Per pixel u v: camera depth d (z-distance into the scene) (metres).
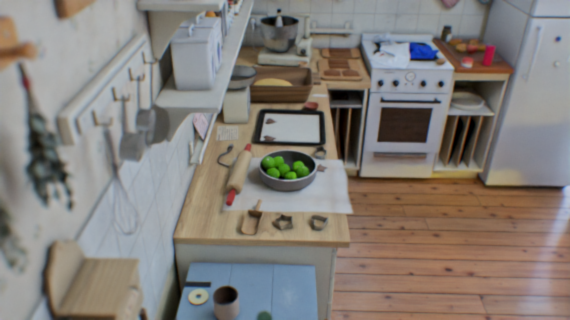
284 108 2.522
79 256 0.877
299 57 3.009
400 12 3.266
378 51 3.102
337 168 2.009
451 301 2.400
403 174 3.283
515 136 3.036
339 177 1.949
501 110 3.016
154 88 1.408
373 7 3.253
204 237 1.623
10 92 0.681
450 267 2.609
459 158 3.238
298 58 3.004
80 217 0.919
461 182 3.333
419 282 2.511
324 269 1.694
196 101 1.405
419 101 2.917
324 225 1.666
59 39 0.823
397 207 3.077
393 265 2.619
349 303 2.385
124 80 1.062
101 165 1.018
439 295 2.434
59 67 0.825
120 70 1.041
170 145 1.580
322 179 1.935
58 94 0.823
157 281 1.451
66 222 0.861
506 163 3.144
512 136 3.037
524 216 3.004
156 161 1.415
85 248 0.926
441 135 3.126
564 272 2.581
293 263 1.683
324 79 2.861
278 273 1.614
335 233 1.645
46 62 0.780
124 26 1.144
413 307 2.366
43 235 0.781
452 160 3.366
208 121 2.108
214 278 1.593
